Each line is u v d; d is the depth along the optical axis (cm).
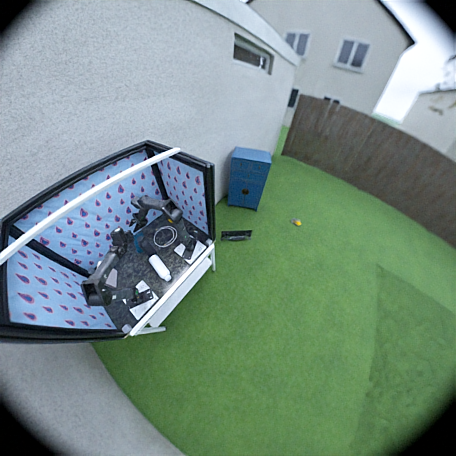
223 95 130.0
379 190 290.3
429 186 200.4
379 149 241.9
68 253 65.6
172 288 84.7
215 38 82.7
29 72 25.4
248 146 242.7
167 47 64.5
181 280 88.7
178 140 118.1
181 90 92.3
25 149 37.9
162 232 112.2
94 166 58.6
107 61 47.1
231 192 222.0
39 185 49.3
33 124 36.5
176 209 73.3
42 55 25.6
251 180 197.2
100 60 44.4
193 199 91.5
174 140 114.5
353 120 244.1
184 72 84.7
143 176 91.0
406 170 222.8
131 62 56.1
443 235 213.7
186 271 93.2
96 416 45.5
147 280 85.9
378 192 294.1
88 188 63.3
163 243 105.6
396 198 268.6
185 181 83.4
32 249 44.7
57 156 51.9
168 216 68.9
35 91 30.9
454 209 174.7
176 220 72.1
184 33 65.1
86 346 93.2
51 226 52.7
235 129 182.3
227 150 193.7
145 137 91.6
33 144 40.0
